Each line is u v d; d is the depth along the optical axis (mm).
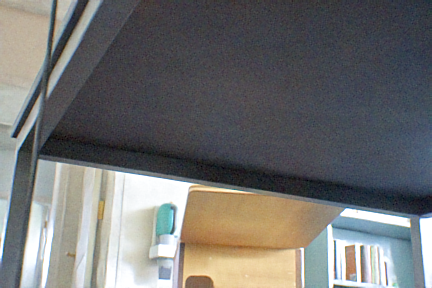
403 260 3758
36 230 9200
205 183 1228
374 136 1039
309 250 3343
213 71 830
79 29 701
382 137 1041
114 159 1145
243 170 1253
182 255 2121
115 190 3089
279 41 746
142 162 1166
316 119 977
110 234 3020
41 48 4506
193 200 1694
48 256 4156
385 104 912
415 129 1001
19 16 4498
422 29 709
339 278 3255
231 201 1690
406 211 1395
